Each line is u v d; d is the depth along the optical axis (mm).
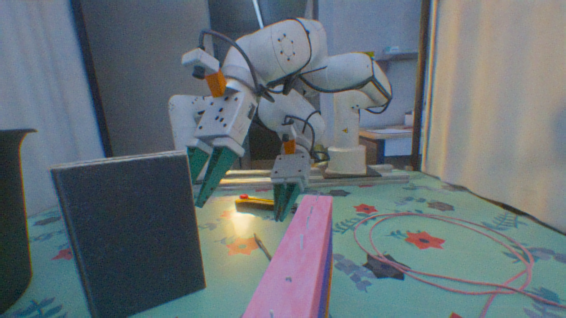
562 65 406
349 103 706
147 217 273
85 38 804
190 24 1114
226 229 491
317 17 2029
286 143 526
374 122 2130
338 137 746
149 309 292
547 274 314
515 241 386
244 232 474
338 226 477
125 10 1123
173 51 1148
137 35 1144
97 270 259
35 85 665
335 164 748
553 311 259
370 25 1955
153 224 277
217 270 361
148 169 265
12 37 615
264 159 4283
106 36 1156
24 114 637
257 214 557
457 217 487
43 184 678
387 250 387
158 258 286
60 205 234
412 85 2051
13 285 309
